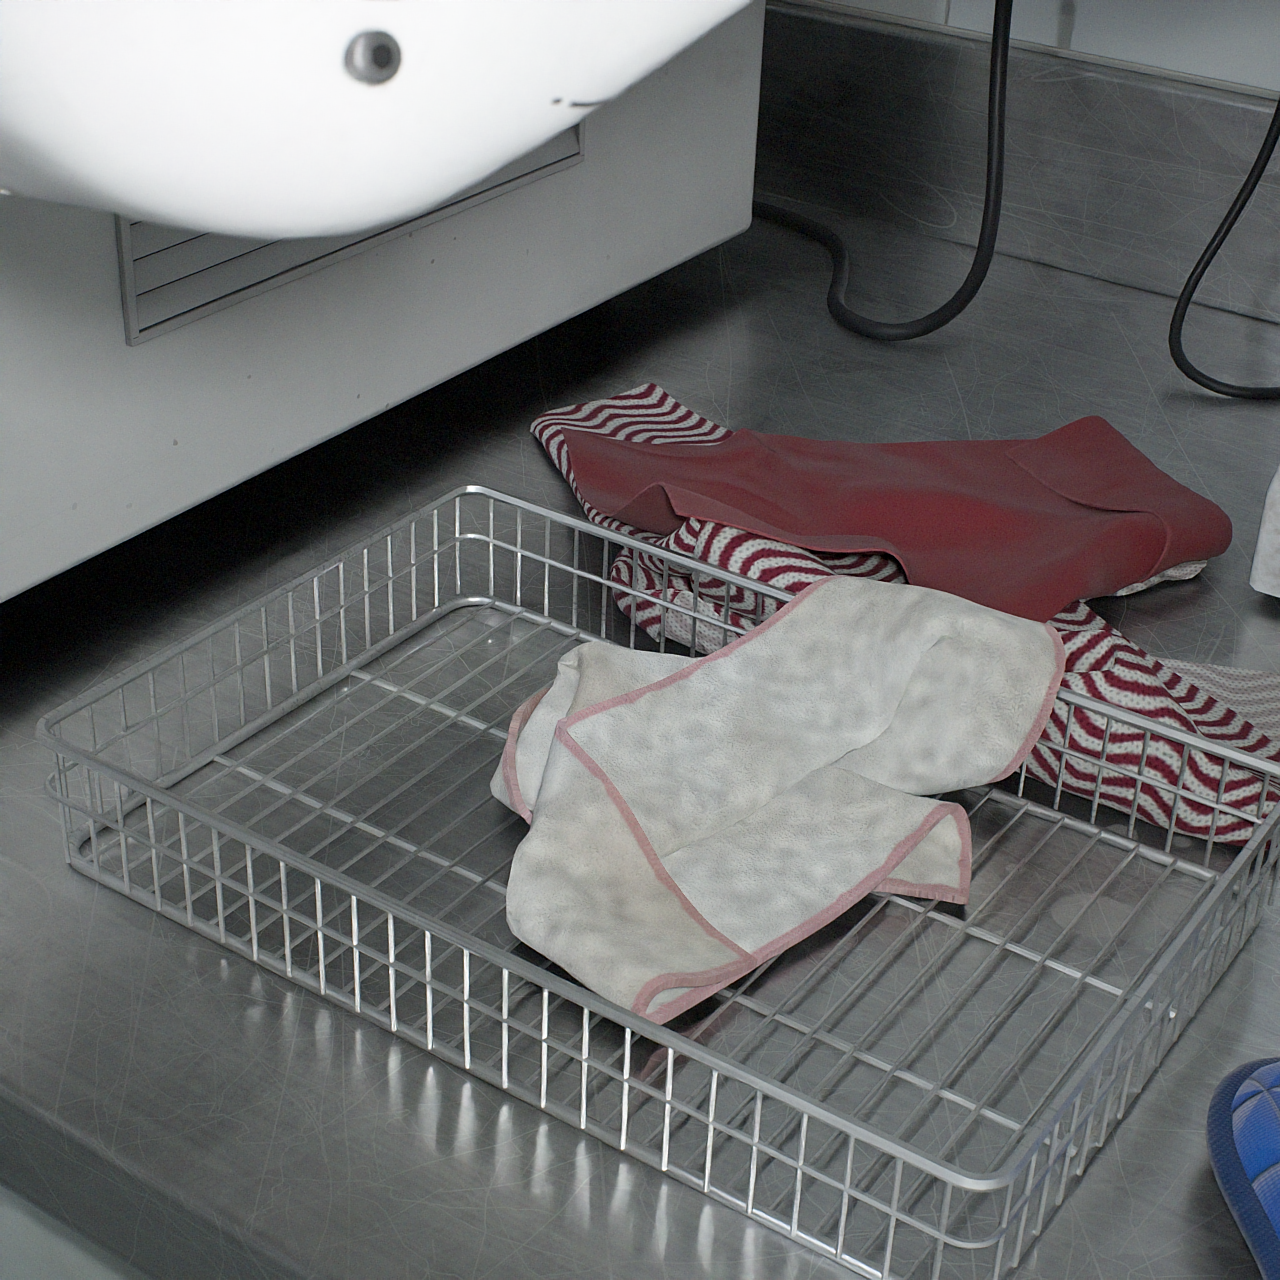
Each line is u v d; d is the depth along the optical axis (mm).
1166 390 939
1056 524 783
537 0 215
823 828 621
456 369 860
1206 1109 543
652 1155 516
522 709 649
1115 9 1017
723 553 689
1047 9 1036
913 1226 505
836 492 815
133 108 202
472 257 845
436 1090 538
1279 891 624
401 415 885
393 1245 493
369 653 713
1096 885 623
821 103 1101
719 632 701
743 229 1020
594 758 624
